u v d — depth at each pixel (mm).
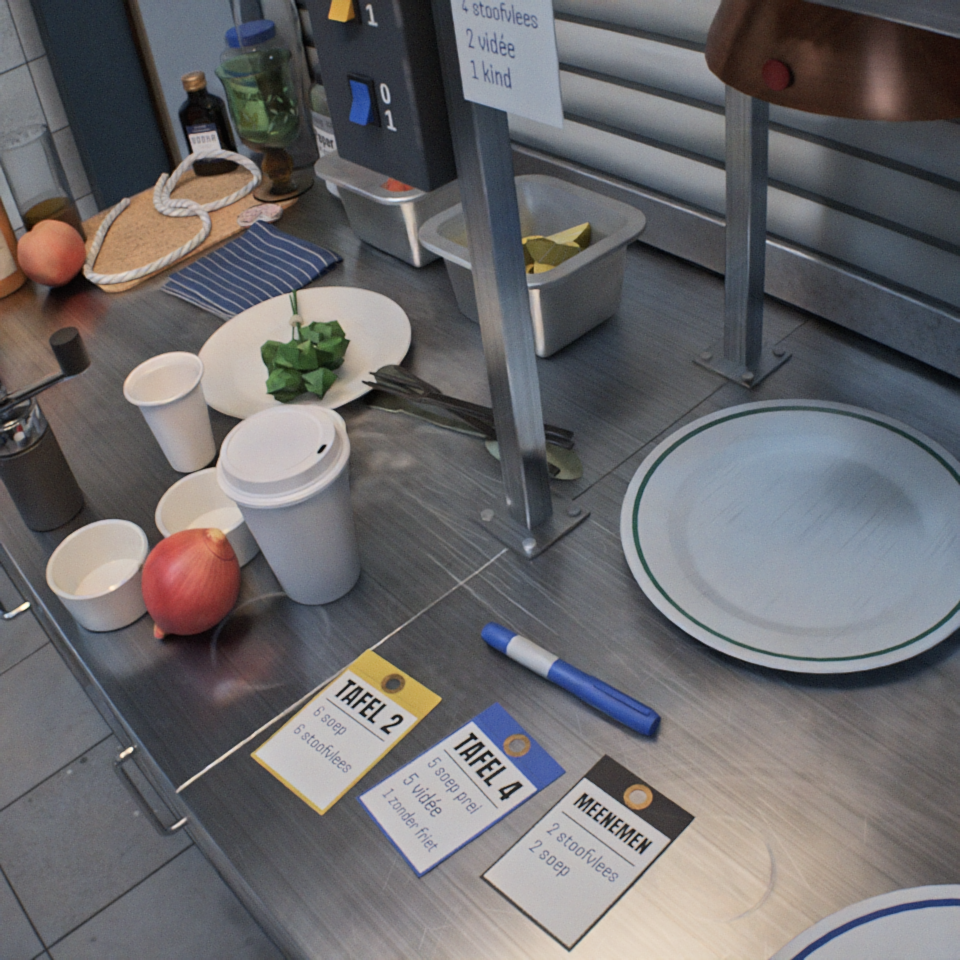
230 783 631
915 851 536
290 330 1010
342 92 626
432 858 575
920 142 748
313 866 580
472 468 833
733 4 490
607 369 912
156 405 805
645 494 756
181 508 803
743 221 797
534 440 722
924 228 788
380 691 673
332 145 1145
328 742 646
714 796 585
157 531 821
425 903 555
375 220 1076
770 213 907
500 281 631
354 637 713
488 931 538
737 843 559
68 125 2504
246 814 612
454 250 903
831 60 448
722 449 791
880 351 886
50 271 1125
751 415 809
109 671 712
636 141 997
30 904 1513
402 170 621
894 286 846
